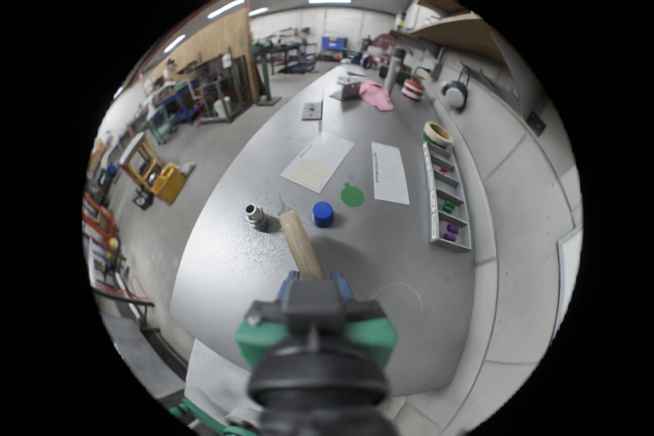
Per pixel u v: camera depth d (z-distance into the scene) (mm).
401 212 288
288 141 344
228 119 1701
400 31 470
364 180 310
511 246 160
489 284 193
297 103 435
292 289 70
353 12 1841
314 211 243
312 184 294
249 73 1502
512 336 77
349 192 295
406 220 281
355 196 292
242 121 1797
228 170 300
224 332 174
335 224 267
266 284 218
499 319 128
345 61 875
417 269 244
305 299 62
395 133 398
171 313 159
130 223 966
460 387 106
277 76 2801
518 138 129
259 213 228
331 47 3204
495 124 198
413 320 207
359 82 442
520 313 85
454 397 96
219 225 247
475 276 244
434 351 179
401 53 524
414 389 144
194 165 1381
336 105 440
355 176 313
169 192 1097
